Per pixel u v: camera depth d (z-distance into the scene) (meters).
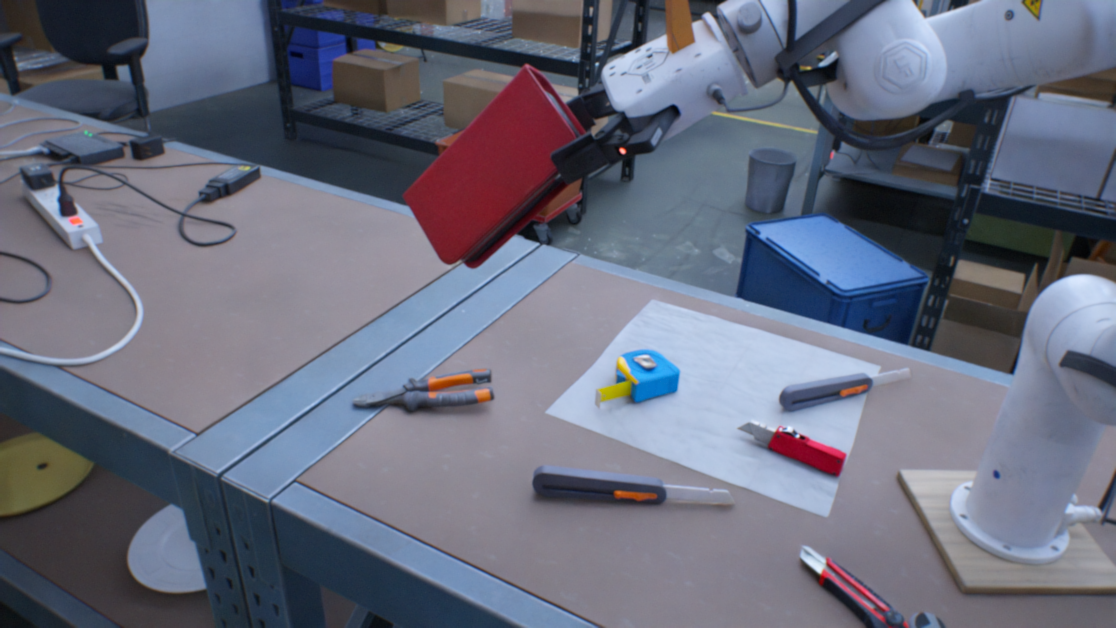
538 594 0.835
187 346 1.202
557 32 3.863
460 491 0.962
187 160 1.873
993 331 2.731
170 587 1.510
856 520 0.952
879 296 2.760
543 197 0.725
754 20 0.620
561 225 3.827
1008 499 0.880
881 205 4.253
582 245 3.645
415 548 0.883
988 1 0.682
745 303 1.404
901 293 2.798
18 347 1.180
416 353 1.218
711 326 1.325
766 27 0.633
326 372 1.163
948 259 2.529
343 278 1.410
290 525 0.935
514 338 1.266
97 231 1.473
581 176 0.680
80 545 1.613
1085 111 2.325
